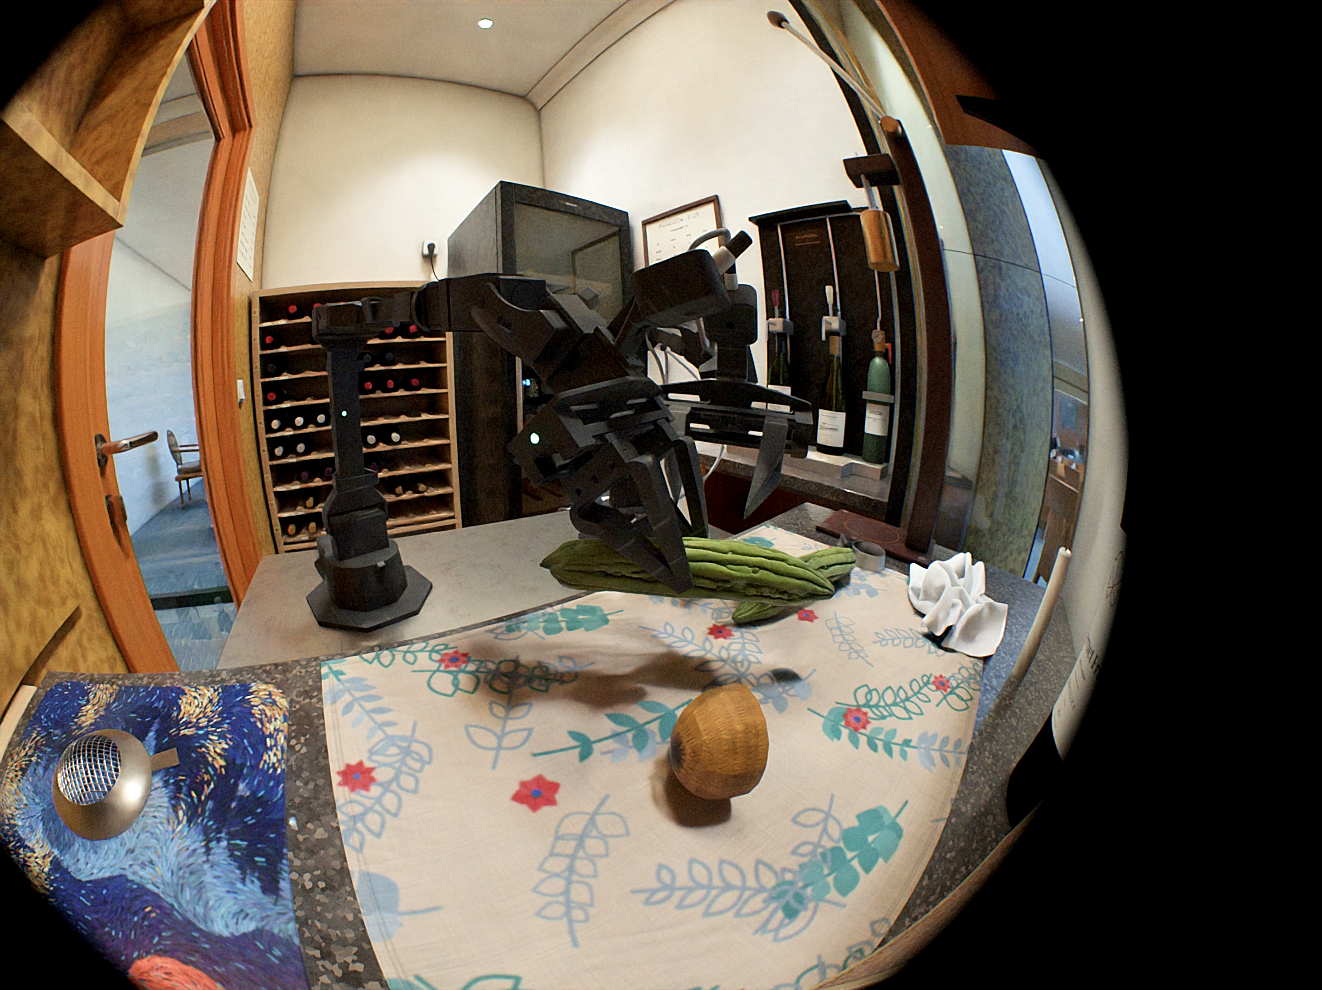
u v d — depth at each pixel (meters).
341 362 0.504
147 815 0.080
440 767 0.162
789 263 0.810
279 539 1.485
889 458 0.656
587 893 0.092
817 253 0.717
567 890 0.094
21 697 0.083
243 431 1.178
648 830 0.118
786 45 0.433
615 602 0.313
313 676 0.224
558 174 1.768
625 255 1.404
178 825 0.085
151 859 0.057
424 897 0.090
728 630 0.256
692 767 0.120
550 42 1.155
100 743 0.103
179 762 0.122
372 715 0.195
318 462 1.763
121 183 0.158
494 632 0.281
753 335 0.263
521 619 0.297
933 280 0.212
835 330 0.676
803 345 0.843
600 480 0.190
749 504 0.231
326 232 1.526
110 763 0.095
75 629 0.210
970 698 0.092
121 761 0.095
